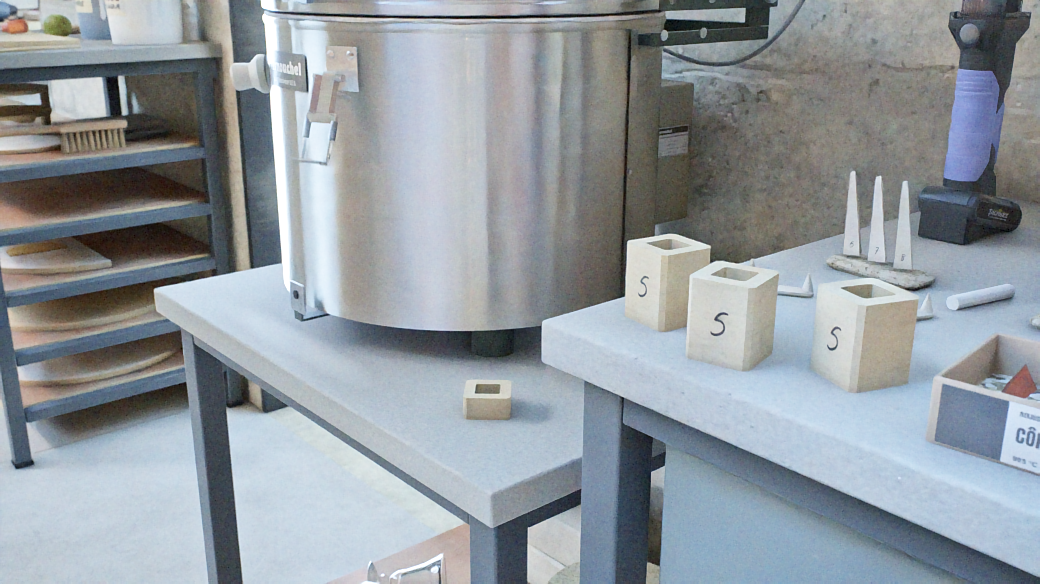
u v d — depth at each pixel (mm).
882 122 1091
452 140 906
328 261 989
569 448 806
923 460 467
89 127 2251
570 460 787
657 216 1233
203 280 1235
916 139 1063
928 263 777
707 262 635
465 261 941
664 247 654
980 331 633
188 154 2322
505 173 919
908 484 467
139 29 2212
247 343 1029
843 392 542
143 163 2259
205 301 1158
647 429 625
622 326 640
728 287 561
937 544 486
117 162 2221
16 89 2433
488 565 795
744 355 566
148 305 2443
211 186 2376
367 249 957
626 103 969
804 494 542
